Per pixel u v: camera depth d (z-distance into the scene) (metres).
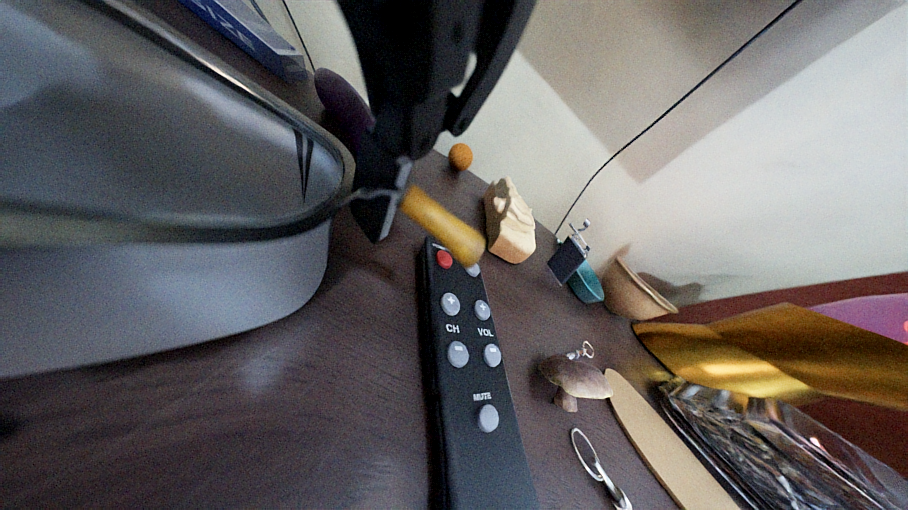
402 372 0.104
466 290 0.140
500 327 0.168
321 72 0.199
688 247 0.521
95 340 0.055
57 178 0.080
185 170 0.086
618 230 0.496
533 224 0.227
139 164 0.083
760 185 0.435
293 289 0.070
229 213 0.096
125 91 0.076
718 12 0.307
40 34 0.071
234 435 0.065
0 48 0.071
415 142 0.054
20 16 0.070
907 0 0.333
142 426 0.064
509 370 0.144
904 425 0.363
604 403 0.178
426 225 0.061
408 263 0.156
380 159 0.061
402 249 0.161
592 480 0.122
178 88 0.077
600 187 0.432
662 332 0.355
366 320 0.110
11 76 0.072
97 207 0.083
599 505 0.116
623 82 0.326
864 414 0.372
